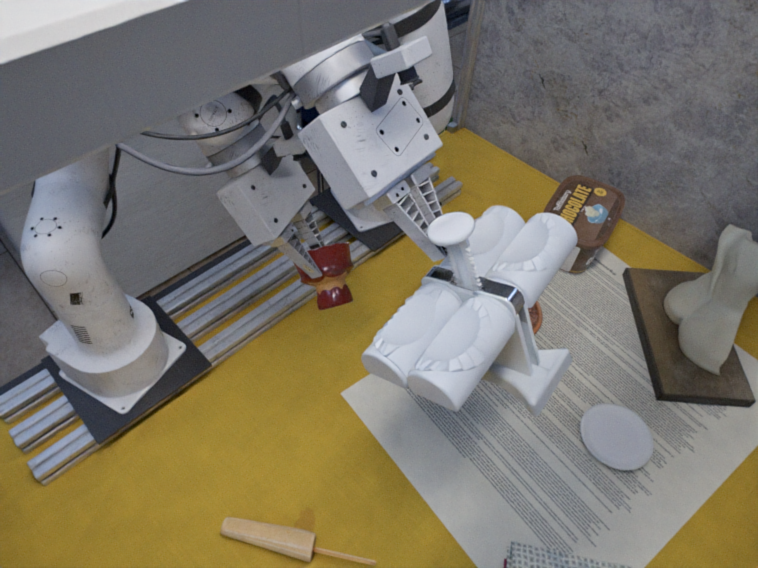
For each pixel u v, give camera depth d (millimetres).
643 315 938
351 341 918
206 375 873
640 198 1059
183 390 856
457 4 1711
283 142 645
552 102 1088
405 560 712
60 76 61
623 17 908
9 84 58
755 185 897
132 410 794
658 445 816
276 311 916
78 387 812
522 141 1192
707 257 1023
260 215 670
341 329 933
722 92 861
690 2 829
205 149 662
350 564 708
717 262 820
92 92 65
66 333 785
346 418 832
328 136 478
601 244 943
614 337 934
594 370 893
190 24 68
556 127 1111
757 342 935
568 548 725
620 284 1007
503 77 1141
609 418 833
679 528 744
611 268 1031
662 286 979
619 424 827
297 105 519
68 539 720
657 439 822
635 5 886
